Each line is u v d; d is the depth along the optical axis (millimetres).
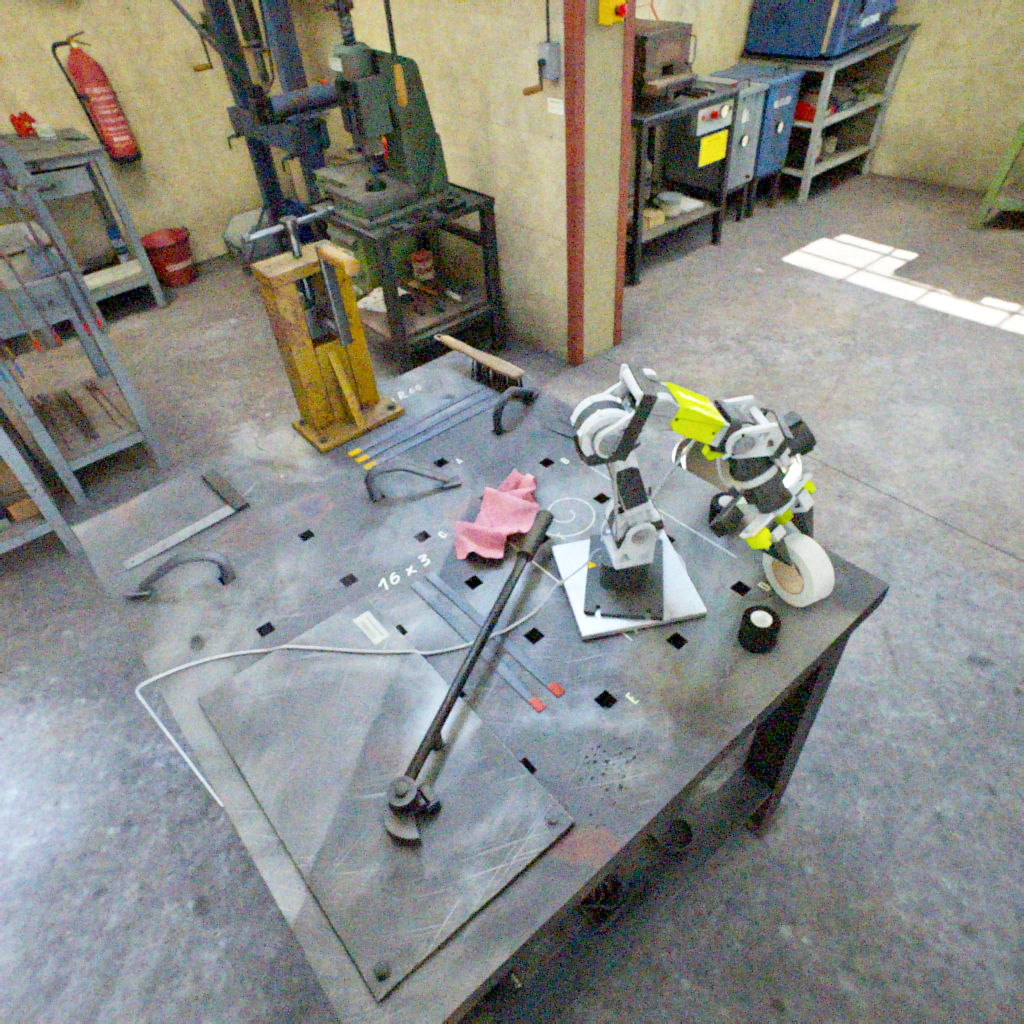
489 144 3013
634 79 3312
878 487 2533
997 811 1679
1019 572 2201
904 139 4655
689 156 4162
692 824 1500
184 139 4162
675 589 1164
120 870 1717
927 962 1475
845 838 1652
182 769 1904
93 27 3723
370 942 812
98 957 1589
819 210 4463
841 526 2403
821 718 1884
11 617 2362
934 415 2820
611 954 1331
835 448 2711
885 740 1824
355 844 897
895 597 2164
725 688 1038
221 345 3686
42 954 1611
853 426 2804
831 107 4316
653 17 3829
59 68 3709
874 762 1783
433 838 896
